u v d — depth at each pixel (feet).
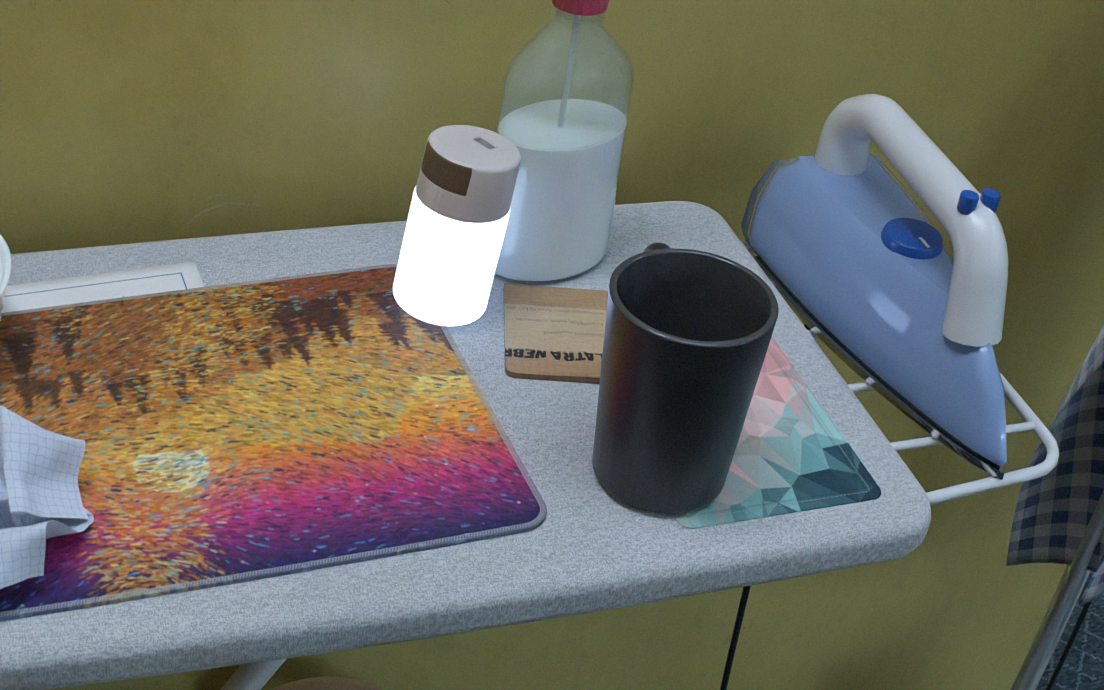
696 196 3.865
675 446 2.636
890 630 5.281
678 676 5.034
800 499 2.829
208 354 2.961
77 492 2.552
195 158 3.351
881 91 3.852
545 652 4.738
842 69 3.772
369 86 3.387
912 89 3.880
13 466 2.438
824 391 3.115
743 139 3.805
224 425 2.797
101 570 2.461
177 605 2.436
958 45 3.842
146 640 2.375
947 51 3.843
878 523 2.806
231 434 2.779
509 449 2.840
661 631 4.860
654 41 3.553
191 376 2.900
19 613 2.358
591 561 2.639
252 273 3.217
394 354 3.032
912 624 5.305
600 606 2.649
